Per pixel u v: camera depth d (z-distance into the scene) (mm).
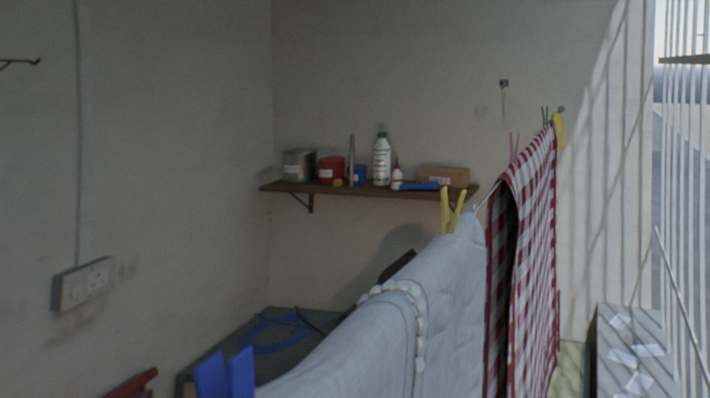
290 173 1932
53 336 1396
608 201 1813
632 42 1770
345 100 2028
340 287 2065
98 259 1464
